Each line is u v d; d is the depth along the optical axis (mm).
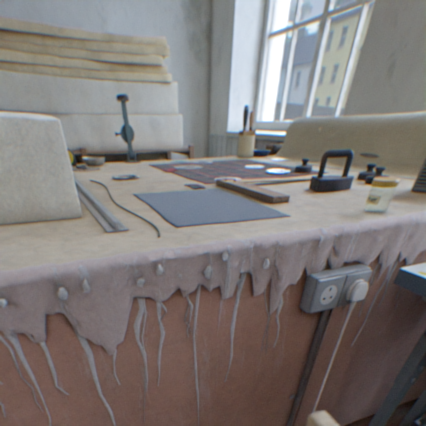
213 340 763
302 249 674
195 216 786
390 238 758
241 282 682
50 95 2228
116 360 689
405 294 945
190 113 3061
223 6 2572
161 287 608
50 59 2144
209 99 3047
